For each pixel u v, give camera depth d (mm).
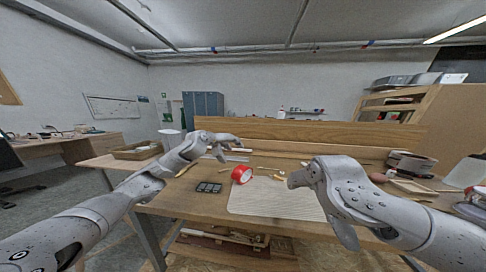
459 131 837
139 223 496
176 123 3588
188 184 497
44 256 90
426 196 470
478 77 2290
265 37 2104
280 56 2584
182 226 846
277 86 2814
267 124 910
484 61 2197
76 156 1791
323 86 2680
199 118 973
